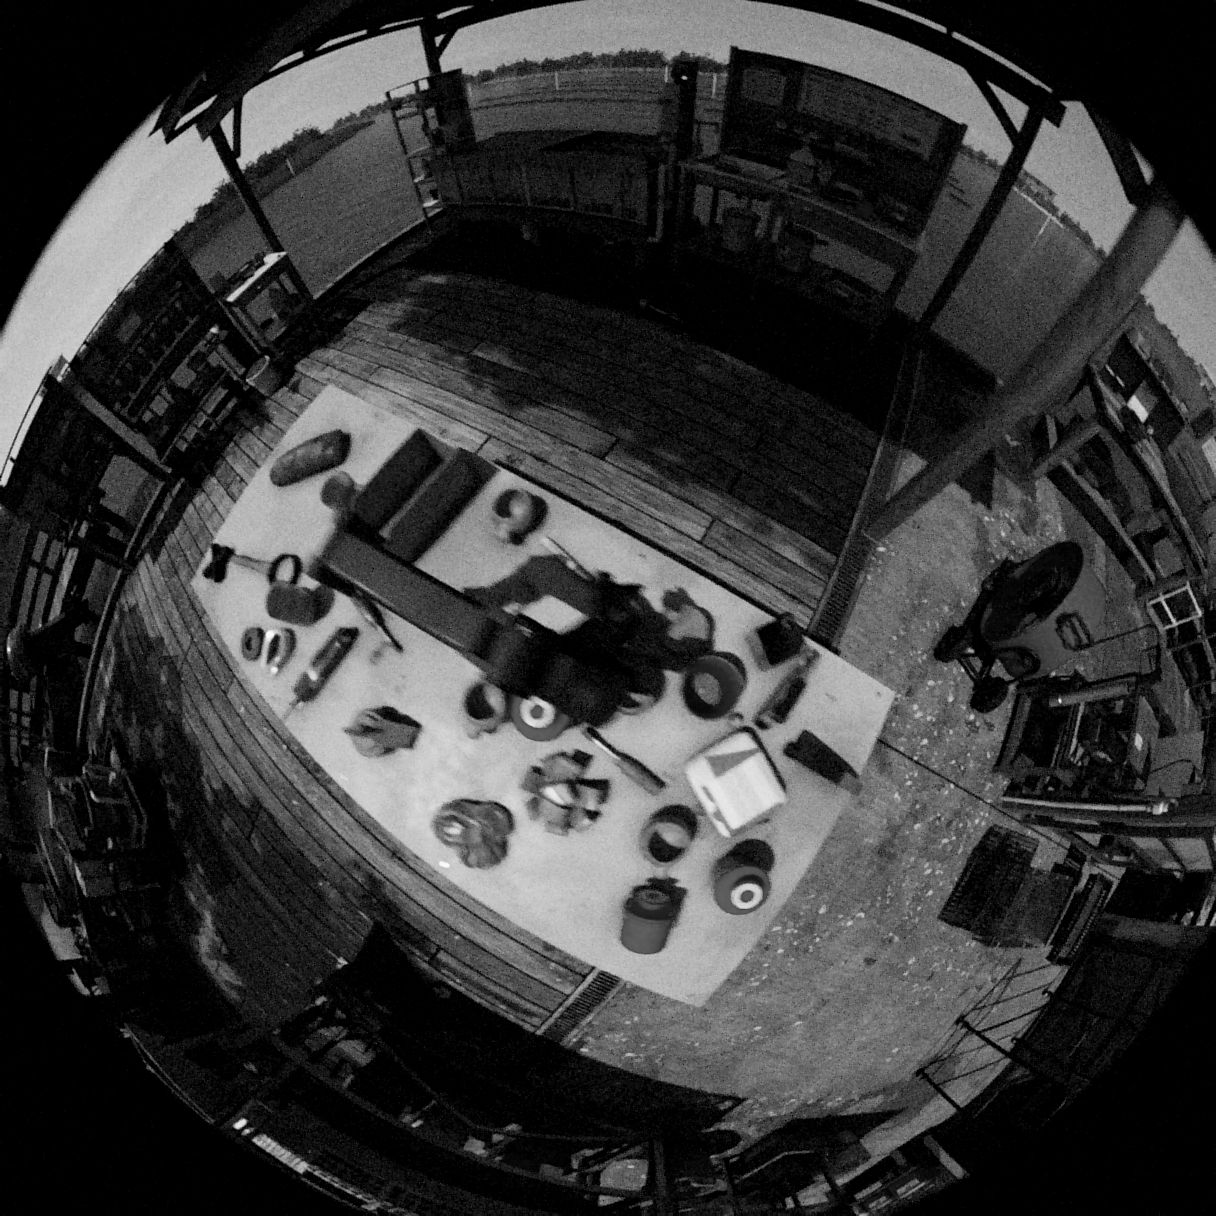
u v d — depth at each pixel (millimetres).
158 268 807
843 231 1430
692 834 688
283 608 757
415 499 741
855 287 1988
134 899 817
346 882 1331
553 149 1948
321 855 1361
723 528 1793
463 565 836
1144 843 536
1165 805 388
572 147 1926
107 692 1486
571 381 2042
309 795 1444
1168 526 1072
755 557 1755
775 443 1926
